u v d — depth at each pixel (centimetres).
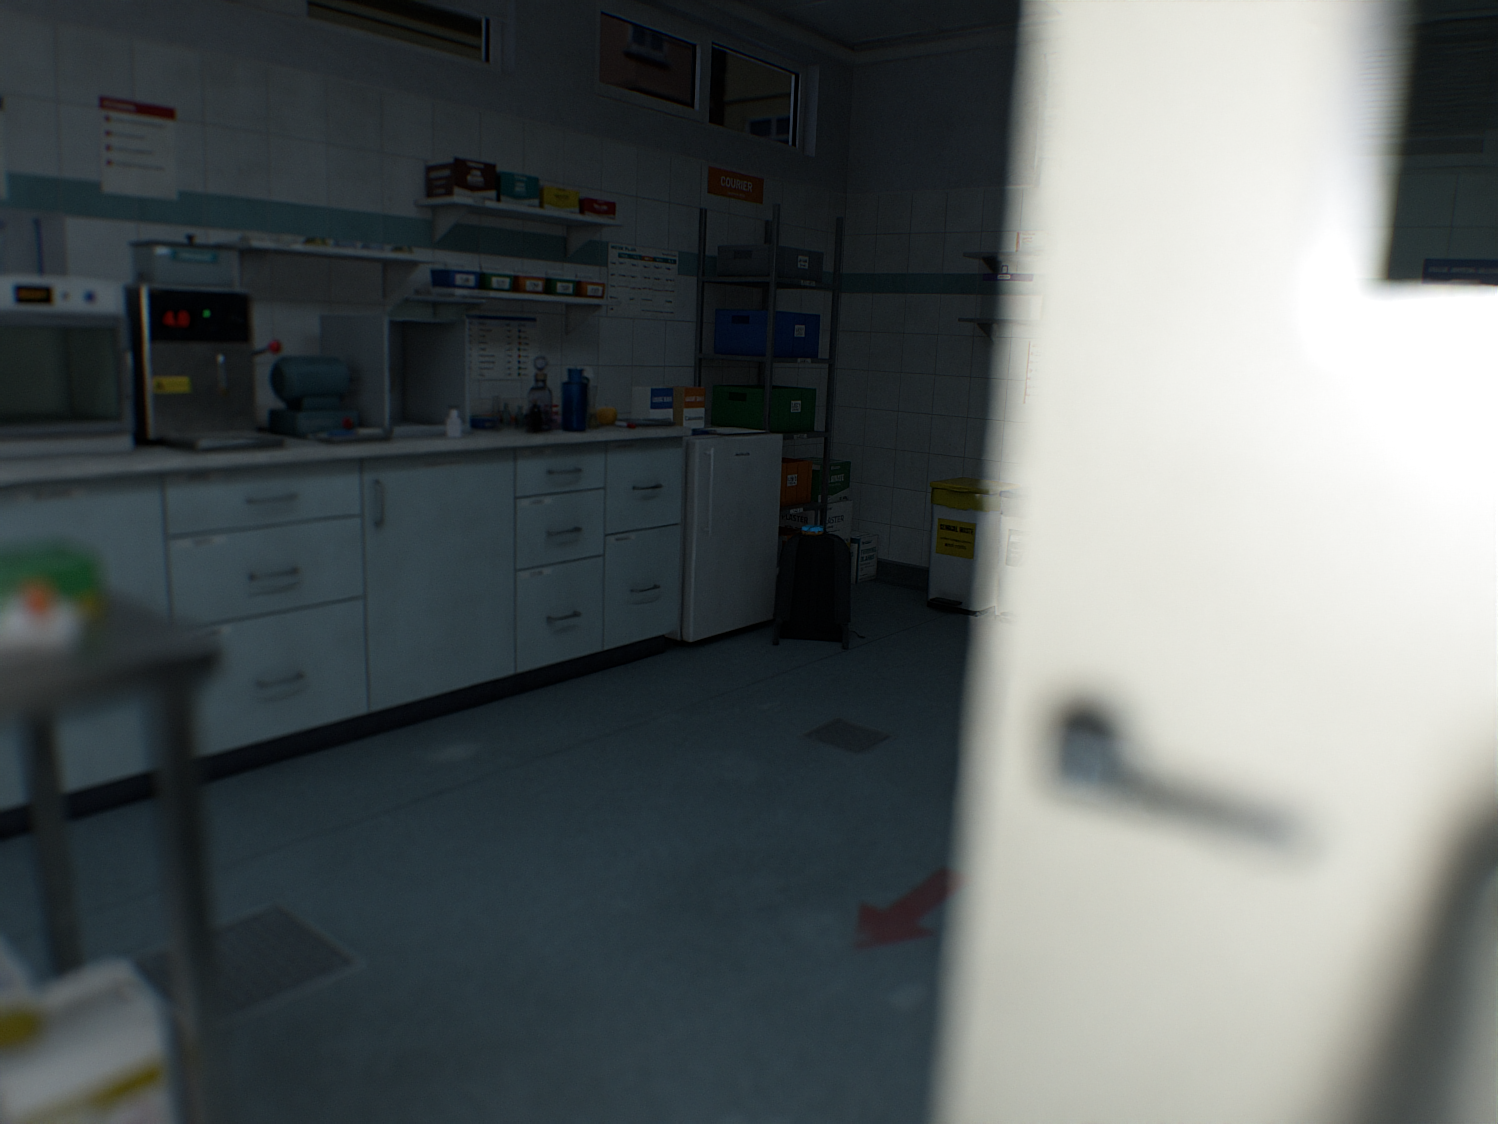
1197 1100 57.7
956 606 503.9
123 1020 117.9
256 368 326.5
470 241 380.4
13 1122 107.7
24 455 239.9
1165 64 51.5
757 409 470.5
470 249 380.9
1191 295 52.4
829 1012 197.6
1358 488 49.1
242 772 290.2
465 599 333.1
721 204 481.1
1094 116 54.0
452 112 365.5
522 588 350.6
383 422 316.4
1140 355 54.3
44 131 269.5
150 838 249.7
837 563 432.6
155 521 254.9
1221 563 53.3
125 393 253.9
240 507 271.4
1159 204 52.7
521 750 316.5
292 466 280.9
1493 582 46.2
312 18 328.3
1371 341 47.7
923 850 264.3
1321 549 50.4
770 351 455.8
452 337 337.3
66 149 274.4
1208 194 51.3
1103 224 54.5
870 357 559.1
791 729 344.1
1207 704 54.7
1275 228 49.7
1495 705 46.8
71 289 242.0
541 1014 192.9
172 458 252.0
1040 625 59.7
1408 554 48.2
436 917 223.5
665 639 440.2
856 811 285.2
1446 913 17.6
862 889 243.9
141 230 293.1
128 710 256.6
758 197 499.5
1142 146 52.8
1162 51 51.5
